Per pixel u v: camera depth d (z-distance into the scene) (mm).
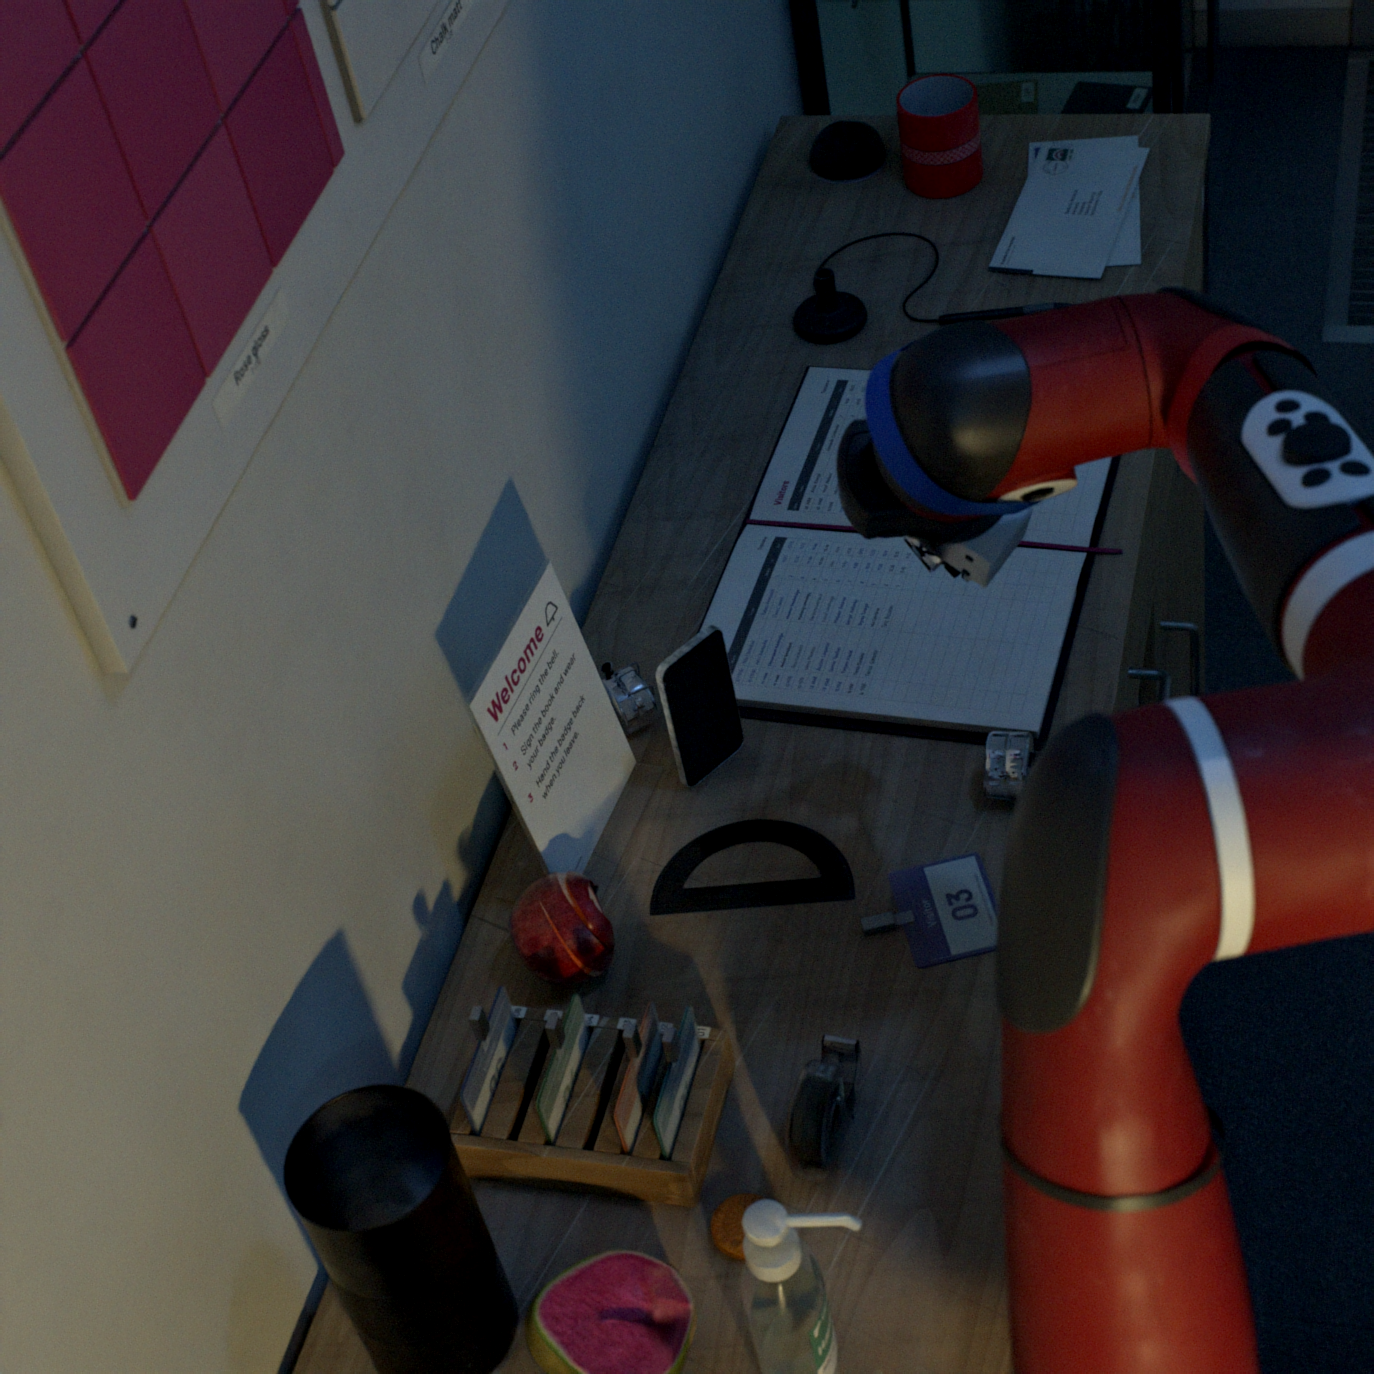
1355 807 880
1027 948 911
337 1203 1438
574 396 1946
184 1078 1362
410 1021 1686
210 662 1362
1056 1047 911
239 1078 1430
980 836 1723
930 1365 1428
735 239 2328
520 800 1665
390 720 1619
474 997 1690
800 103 2618
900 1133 1550
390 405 1587
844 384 2118
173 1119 1352
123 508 1223
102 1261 1284
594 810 1766
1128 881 883
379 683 1597
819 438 2068
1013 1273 976
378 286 1557
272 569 1432
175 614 1319
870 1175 1531
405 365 1607
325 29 1417
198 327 1271
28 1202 1207
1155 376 1227
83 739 1232
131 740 1280
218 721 1376
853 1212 1513
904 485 1253
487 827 1812
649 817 1789
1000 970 940
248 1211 1453
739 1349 1456
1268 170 3860
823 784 1785
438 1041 1667
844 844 1738
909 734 1804
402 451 1611
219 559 1365
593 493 2009
